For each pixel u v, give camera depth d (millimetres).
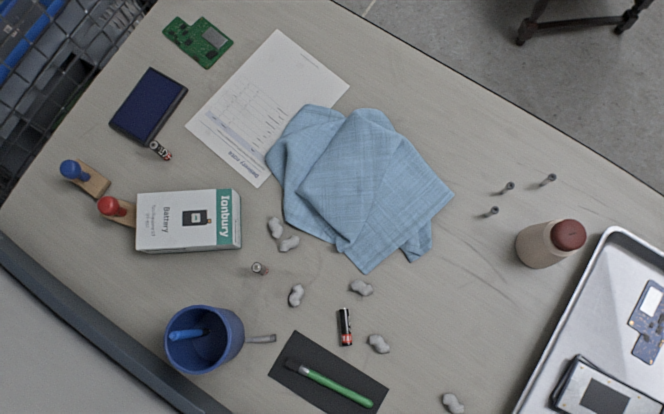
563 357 636
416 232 664
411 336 652
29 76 779
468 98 714
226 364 656
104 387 536
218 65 743
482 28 1716
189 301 674
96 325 618
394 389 640
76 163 658
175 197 652
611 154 1606
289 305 667
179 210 648
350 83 727
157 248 640
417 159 687
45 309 629
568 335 641
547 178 646
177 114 730
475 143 700
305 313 664
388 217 663
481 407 630
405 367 644
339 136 684
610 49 1681
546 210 677
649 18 1700
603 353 634
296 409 640
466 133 704
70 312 608
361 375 642
